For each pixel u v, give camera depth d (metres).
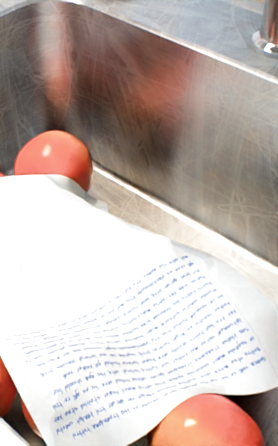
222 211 0.732
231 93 0.664
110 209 0.790
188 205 0.764
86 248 0.658
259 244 0.715
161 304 0.608
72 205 0.682
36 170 0.749
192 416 0.514
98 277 0.638
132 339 0.598
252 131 0.665
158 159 0.768
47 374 0.556
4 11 0.752
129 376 0.562
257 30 0.669
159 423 0.528
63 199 0.686
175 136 0.736
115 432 0.537
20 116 0.824
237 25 0.692
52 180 0.738
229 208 0.724
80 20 0.765
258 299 0.590
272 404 0.606
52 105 0.832
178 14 0.716
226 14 0.708
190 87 0.696
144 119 0.758
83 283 0.642
